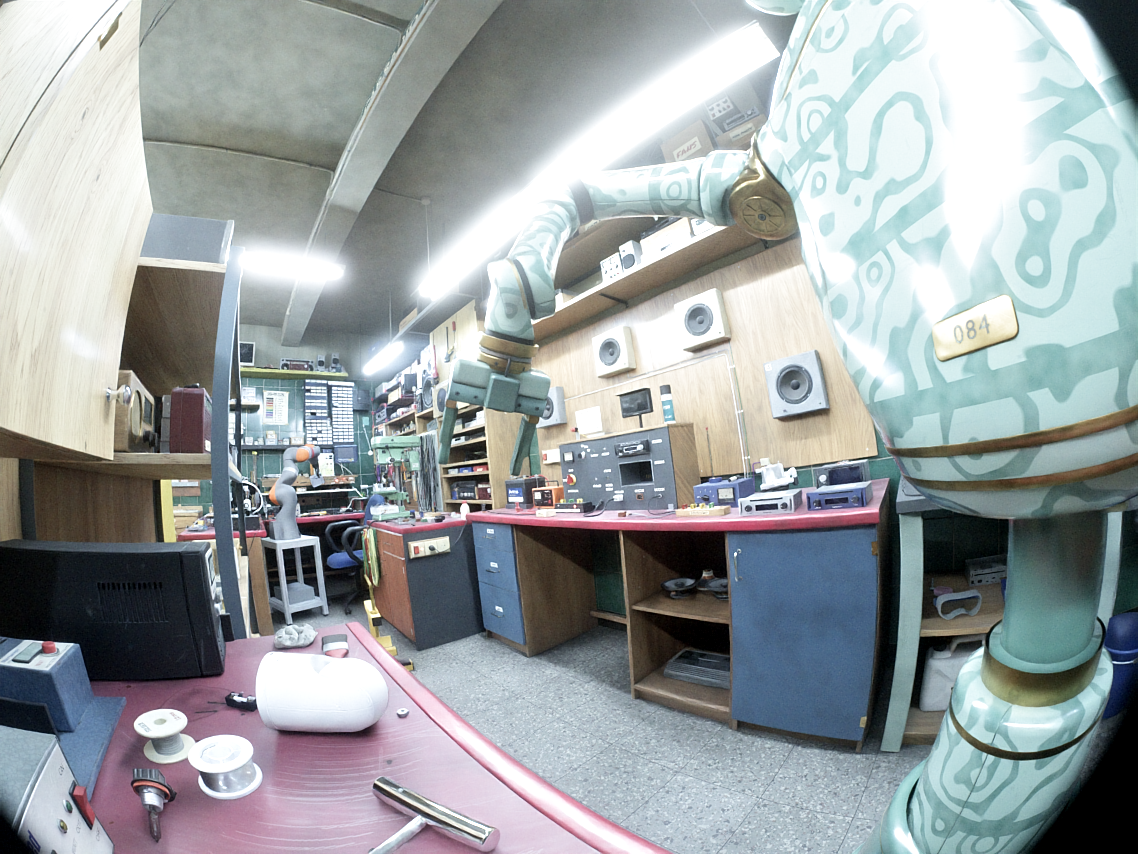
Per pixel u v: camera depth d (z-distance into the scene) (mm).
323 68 1459
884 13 141
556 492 2294
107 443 371
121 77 202
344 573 4370
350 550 2967
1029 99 70
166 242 578
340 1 1125
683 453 1733
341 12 1182
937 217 158
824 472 1232
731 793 789
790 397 1540
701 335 1889
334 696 270
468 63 1618
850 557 907
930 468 186
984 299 132
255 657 420
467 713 1490
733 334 1820
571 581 2358
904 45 140
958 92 117
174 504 3328
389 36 1376
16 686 103
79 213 222
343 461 4249
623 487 1860
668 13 1344
